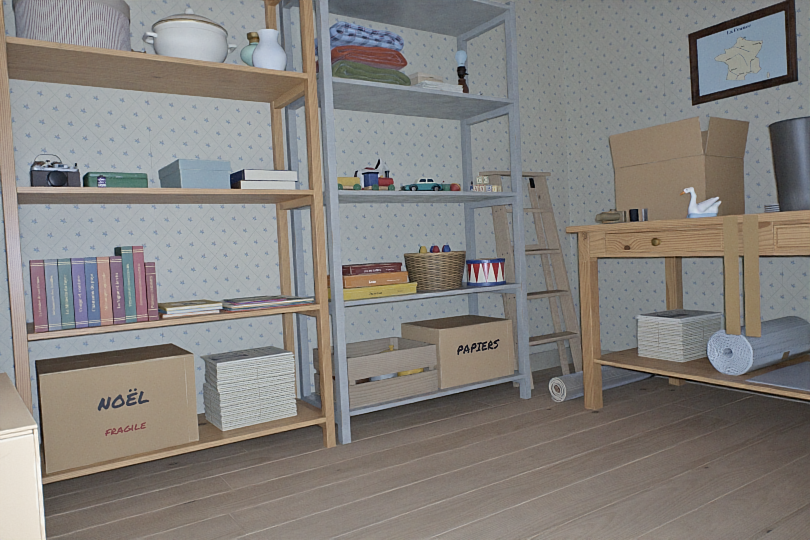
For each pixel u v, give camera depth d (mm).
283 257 2518
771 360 2197
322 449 2233
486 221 3203
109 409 1873
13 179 1699
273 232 2556
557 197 3497
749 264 1951
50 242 2110
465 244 3126
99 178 1877
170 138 2326
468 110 2849
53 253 2115
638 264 3181
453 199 2795
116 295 1873
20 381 1711
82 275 1821
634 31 3116
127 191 1861
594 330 2567
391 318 2881
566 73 3511
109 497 1878
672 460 1958
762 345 2149
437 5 2641
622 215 2423
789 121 1908
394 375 2480
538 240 3290
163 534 1611
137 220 2264
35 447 633
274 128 2495
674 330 2445
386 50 2454
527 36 3358
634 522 1551
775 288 2610
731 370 2170
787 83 2514
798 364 2286
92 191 1808
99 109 2191
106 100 2204
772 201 2598
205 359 2217
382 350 2782
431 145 3003
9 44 1707
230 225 2456
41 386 1771
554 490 1771
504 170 3271
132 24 2250
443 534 1535
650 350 2541
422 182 2572
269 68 2166
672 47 2944
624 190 2665
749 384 2028
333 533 1570
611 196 3299
